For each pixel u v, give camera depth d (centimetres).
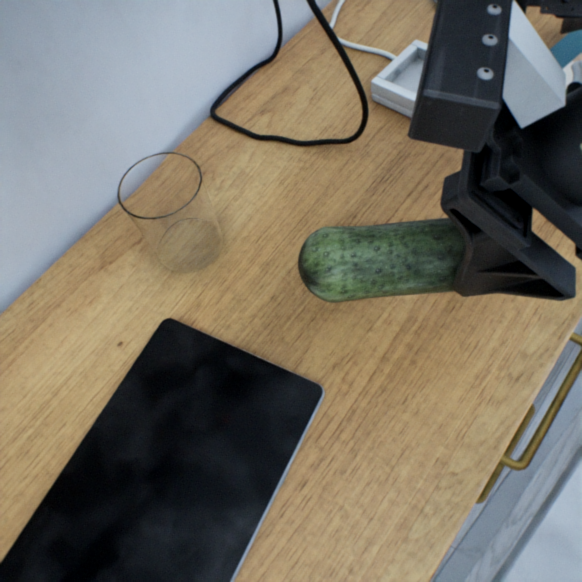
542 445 100.1
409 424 42.5
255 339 48.0
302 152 58.6
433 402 43.1
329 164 57.2
